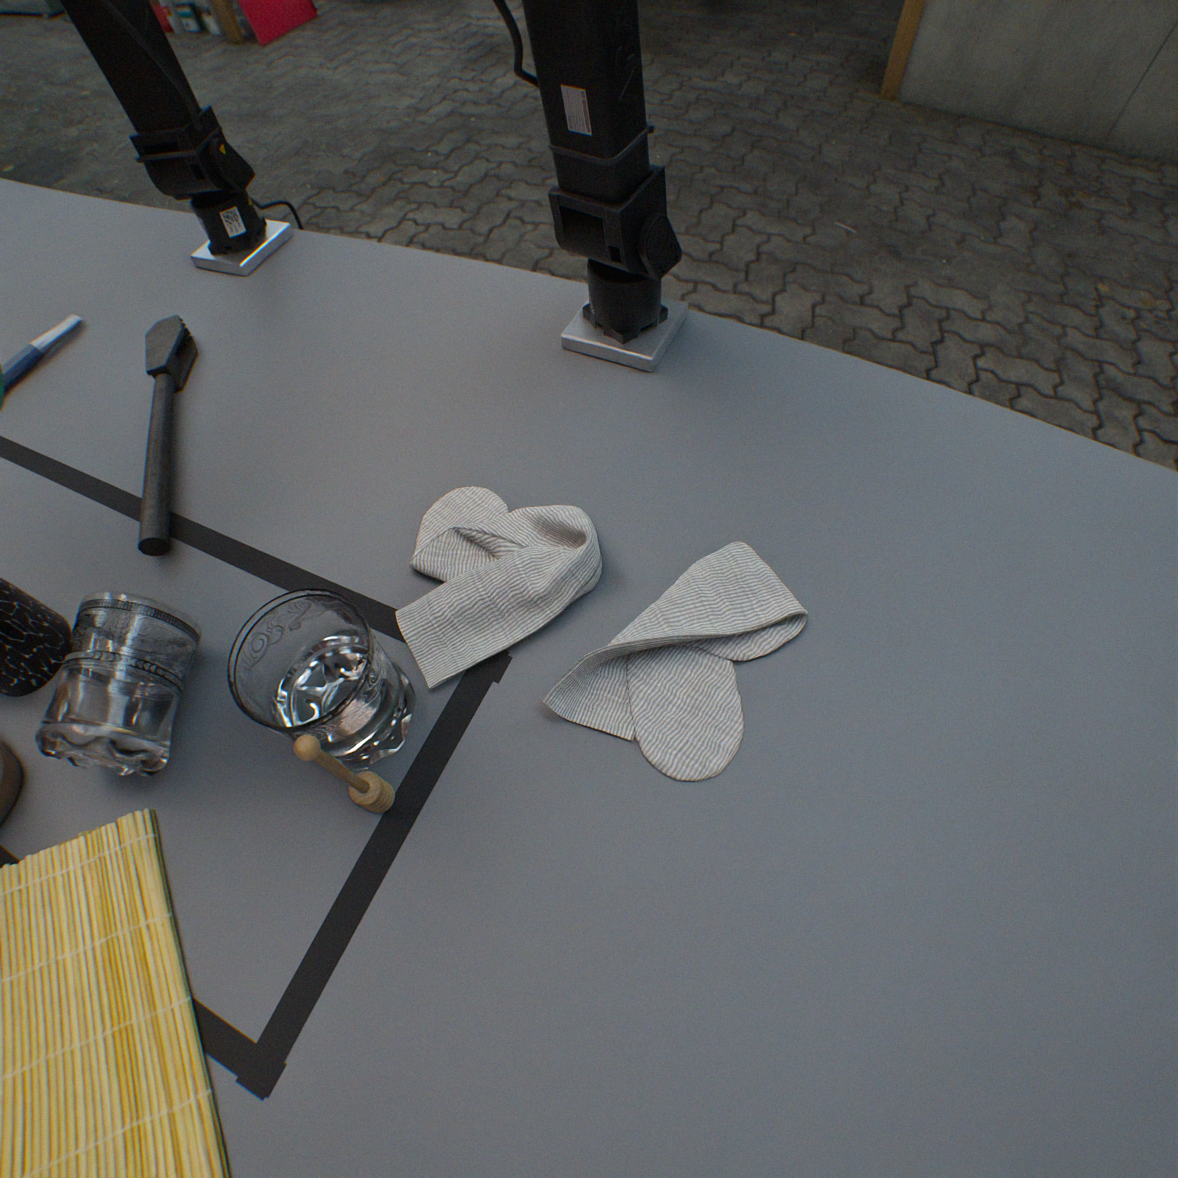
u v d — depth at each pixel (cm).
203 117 54.2
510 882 36.5
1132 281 179.1
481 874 36.8
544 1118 30.5
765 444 51.1
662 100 239.7
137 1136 29.4
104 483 52.3
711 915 35.3
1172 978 32.0
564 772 39.5
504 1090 31.2
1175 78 196.1
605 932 35.1
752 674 42.1
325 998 33.5
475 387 55.2
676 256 49.7
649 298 52.1
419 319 60.1
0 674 40.0
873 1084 30.6
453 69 265.6
